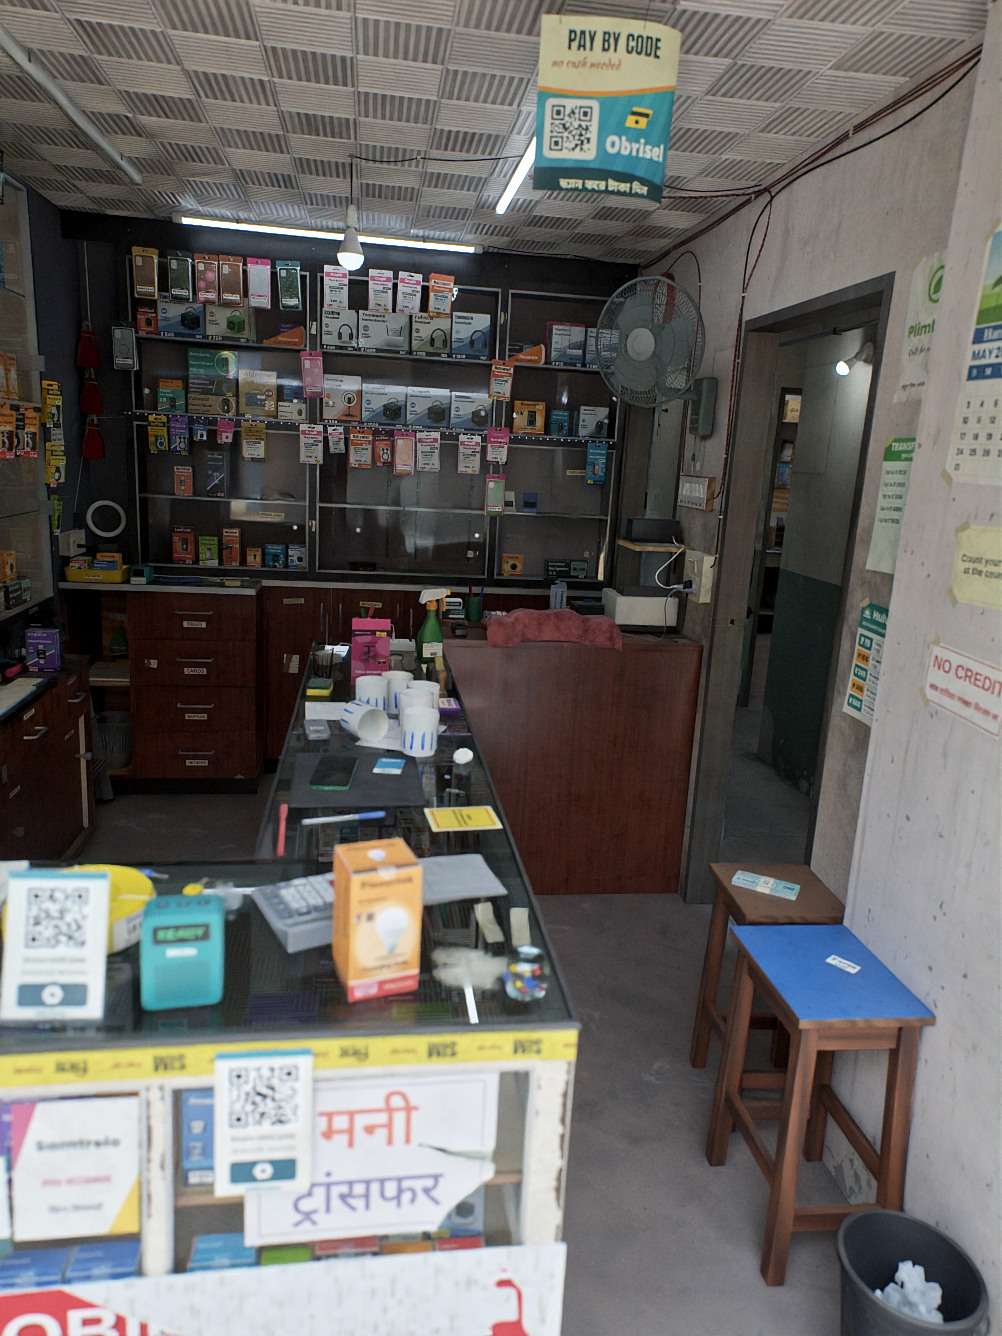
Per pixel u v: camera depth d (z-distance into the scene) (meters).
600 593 4.427
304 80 2.290
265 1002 1.091
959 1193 1.704
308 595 4.253
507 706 3.204
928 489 1.823
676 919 3.270
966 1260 1.649
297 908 1.268
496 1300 1.156
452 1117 1.107
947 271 1.788
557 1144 1.122
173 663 3.973
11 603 3.109
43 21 2.083
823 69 2.078
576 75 1.700
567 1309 1.778
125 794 4.124
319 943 1.210
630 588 3.382
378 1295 1.130
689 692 3.286
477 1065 1.085
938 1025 1.763
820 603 4.494
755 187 2.932
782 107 2.304
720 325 3.184
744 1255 1.920
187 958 1.057
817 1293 1.847
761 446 3.033
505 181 3.022
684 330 3.019
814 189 2.544
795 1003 1.773
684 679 3.272
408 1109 1.096
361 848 1.138
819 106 2.280
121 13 2.005
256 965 1.165
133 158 3.043
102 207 3.731
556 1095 1.106
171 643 3.952
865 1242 1.736
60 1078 1.016
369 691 2.204
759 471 3.051
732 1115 2.055
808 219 2.572
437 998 1.115
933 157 2.017
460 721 2.250
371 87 2.314
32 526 3.268
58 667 3.159
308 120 2.576
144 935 1.039
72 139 2.899
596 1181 2.083
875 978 1.879
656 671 3.251
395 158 2.859
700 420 3.205
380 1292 1.129
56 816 3.221
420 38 2.025
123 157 3.009
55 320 3.762
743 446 3.024
